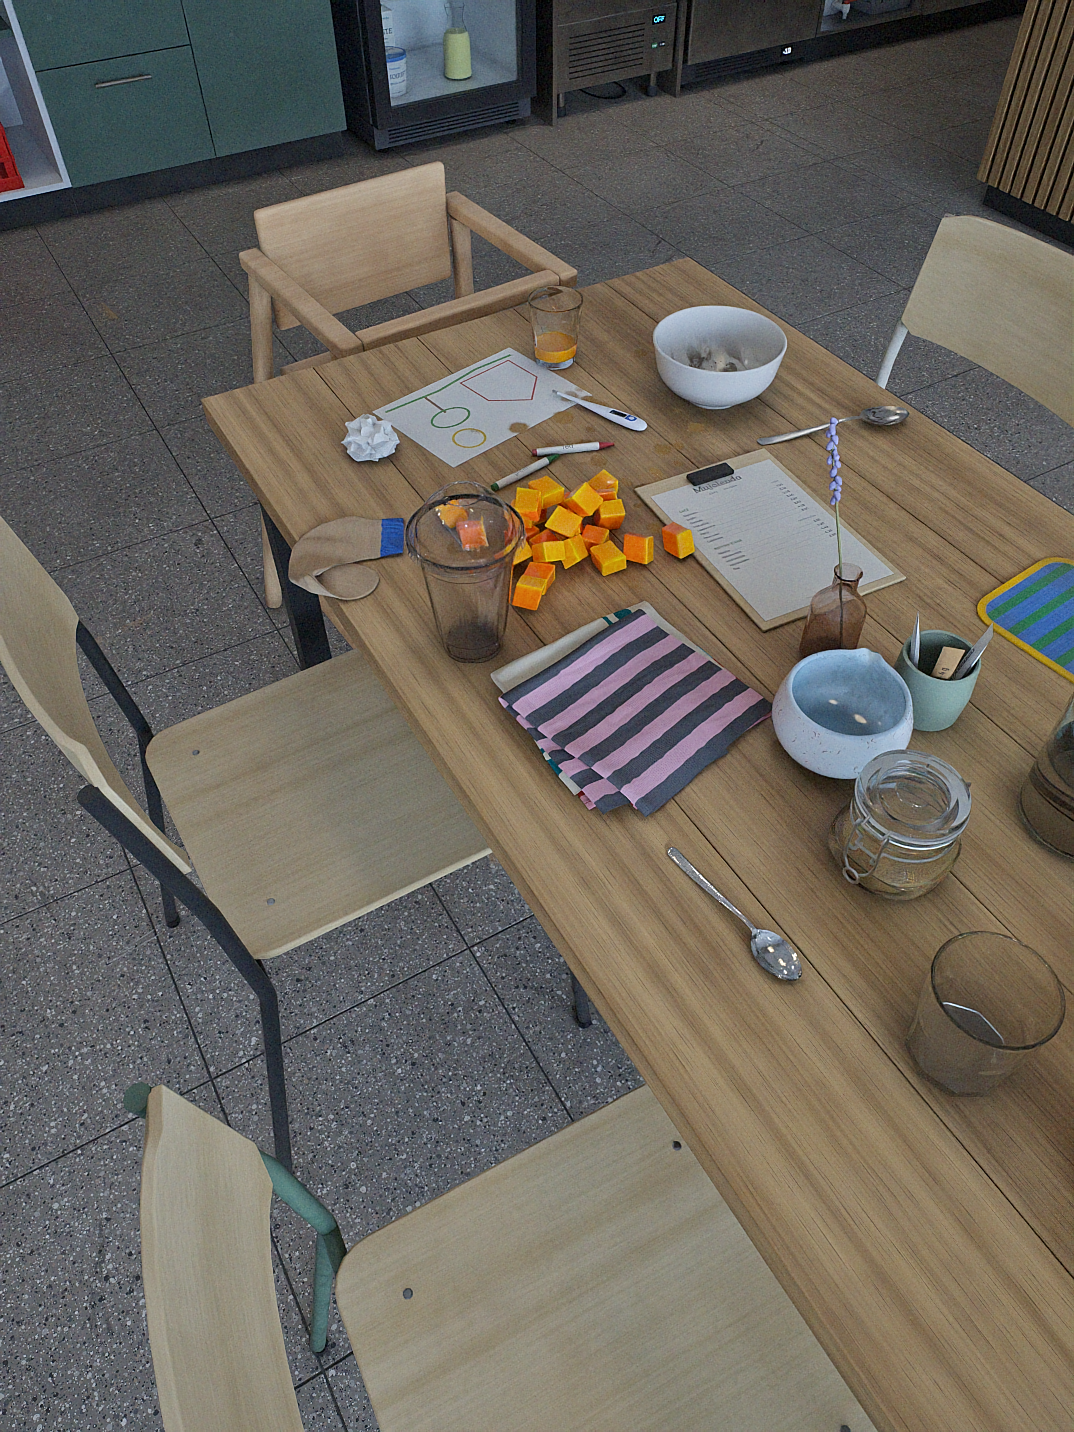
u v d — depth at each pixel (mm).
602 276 2998
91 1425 1188
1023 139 3043
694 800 841
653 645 945
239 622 2061
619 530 1068
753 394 1171
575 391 1240
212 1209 640
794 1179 648
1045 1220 631
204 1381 545
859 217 3237
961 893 782
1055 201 3029
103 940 1598
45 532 2253
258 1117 1417
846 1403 814
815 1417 808
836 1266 615
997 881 788
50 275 3035
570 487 1117
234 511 2297
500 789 850
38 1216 1336
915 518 1077
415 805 1199
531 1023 1502
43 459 2431
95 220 3275
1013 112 3037
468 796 847
